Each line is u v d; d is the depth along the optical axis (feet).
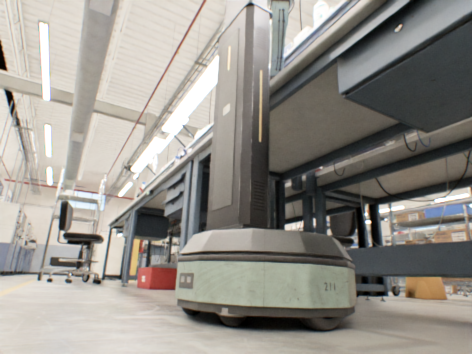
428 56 2.542
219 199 3.484
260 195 3.203
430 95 3.057
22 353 1.556
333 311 2.703
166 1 17.240
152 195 9.500
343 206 9.861
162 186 8.652
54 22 19.110
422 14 2.476
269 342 2.086
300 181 7.333
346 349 1.961
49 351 1.616
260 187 3.230
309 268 2.637
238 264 2.661
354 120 4.963
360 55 2.981
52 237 42.893
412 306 6.496
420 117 3.461
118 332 2.227
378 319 3.760
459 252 3.983
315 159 6.547
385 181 7.400
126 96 26.558
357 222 9.316
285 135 5.567
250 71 3.590
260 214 3.146
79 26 19.230
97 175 47.805
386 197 8.584
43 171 44.343
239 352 1.764
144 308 3.942
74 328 2.317
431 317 4.279
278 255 2.683
